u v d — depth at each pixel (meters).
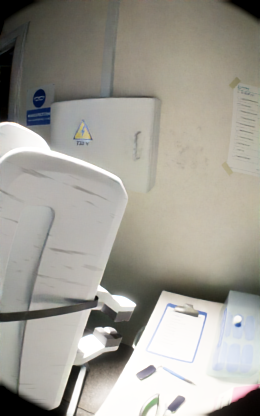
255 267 0.679
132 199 0.787
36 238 0.086
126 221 0.834
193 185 0.677
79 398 0.799
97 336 0.134
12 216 0.076
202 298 0.829
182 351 0.505
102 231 0.106
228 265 0.724
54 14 0.586
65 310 0.089
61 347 0.092
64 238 0.093
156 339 0.557
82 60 0.649
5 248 0.074
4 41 0.718
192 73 0.538
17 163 0.075
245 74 0.467
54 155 0.087
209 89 0.539
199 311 0.665
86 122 0.639
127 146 0.617
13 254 0.079
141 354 0.503
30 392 0.074
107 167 0.670
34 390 0.076
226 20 0.398
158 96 0.611
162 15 0.472
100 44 0.599
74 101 0.627
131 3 0.479
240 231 0.661
